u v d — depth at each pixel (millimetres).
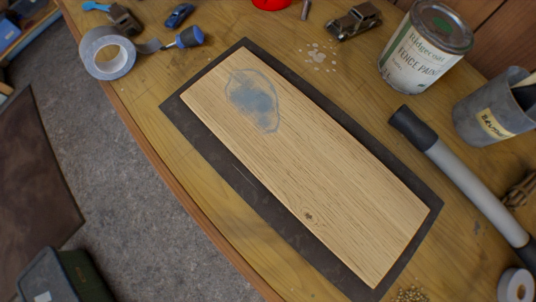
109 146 1269
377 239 251
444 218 276
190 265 1051
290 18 400
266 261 267
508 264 245
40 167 1219
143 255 1062
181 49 379
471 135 295
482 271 246
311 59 366
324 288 254
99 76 325
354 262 243
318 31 388
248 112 309
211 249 1079
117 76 354
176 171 306
